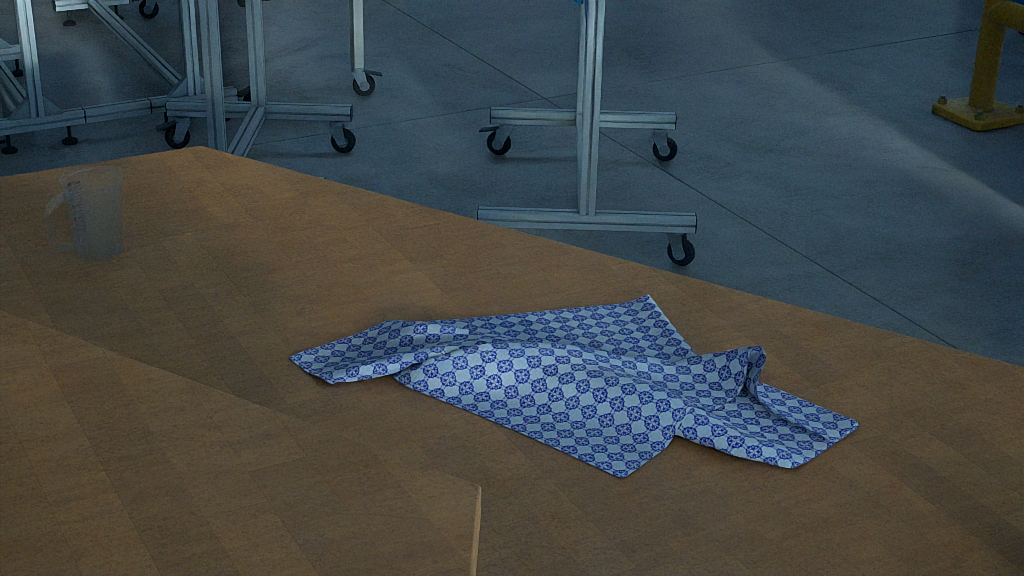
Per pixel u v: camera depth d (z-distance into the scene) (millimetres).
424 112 4923
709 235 4089
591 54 3657
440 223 1944
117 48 5470
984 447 1484
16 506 971
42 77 5163
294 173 2087
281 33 5675
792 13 6057
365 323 1692
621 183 4410
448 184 4377
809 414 1522
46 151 4547
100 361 1143
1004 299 3775
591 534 1340
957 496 1406
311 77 5220
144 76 5194
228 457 1027
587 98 3706
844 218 4212
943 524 1365
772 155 4637
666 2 6166
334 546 939
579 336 1670
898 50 5637
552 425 1500
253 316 1702
